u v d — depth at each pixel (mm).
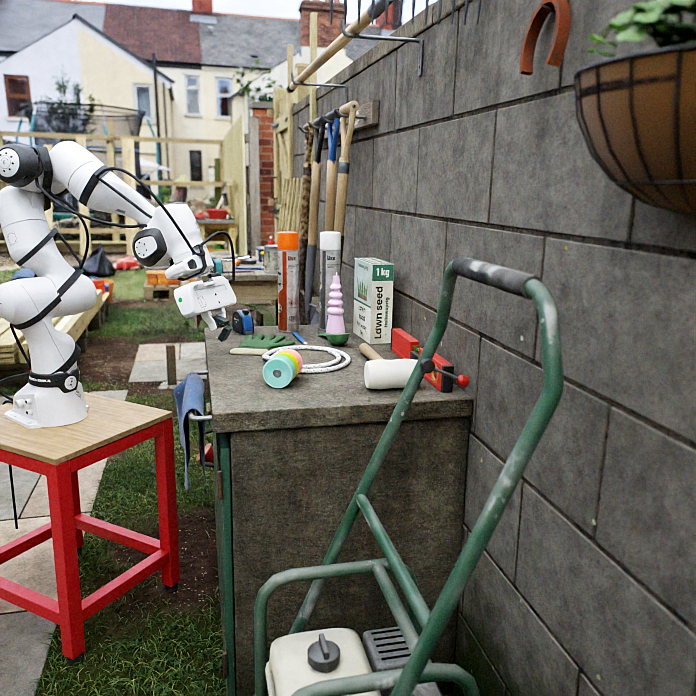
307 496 1402
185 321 5758
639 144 692
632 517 920
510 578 1295
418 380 1282
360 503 1288
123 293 7173
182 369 4342
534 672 1216
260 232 6916
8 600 1768
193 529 2354
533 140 1143
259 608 1258
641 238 878
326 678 1122
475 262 1090
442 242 1573
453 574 915
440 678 1017
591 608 1029
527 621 1233
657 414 863
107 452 1688
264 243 7192
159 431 1845
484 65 1320
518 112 1191
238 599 1424
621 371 931
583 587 1048
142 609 1917
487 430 1370
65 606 1649
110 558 2132
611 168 762
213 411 1308
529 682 1237
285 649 1189
